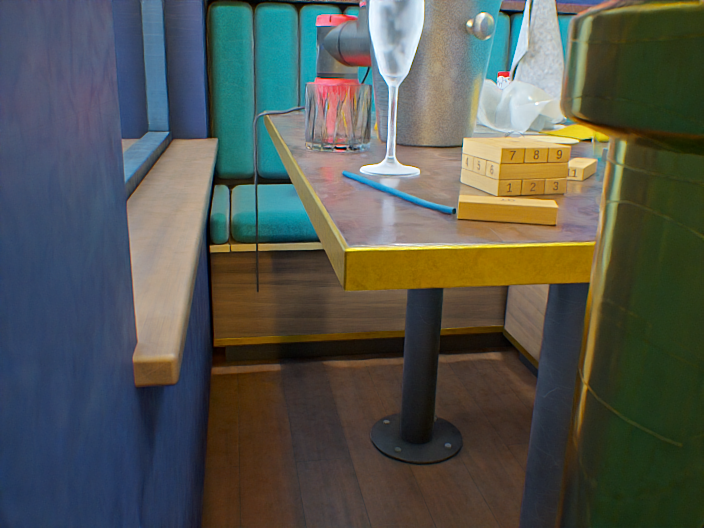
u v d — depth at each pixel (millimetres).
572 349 769
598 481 108
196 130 1952
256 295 1843
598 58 88
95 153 407
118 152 487
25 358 264
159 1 1782
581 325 758
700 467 92
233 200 1963
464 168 658
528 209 496
